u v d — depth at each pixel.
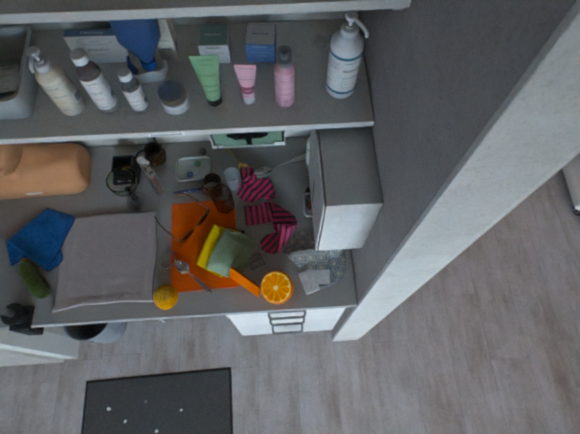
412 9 0.673
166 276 1.344
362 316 1.499
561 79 0.381
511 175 0.551
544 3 0.352
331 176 0.946
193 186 1.471
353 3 0.664
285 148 1.534
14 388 2.044
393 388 2.053
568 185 2.397
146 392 2.035
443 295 2.233
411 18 0.680
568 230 2.383
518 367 2.094
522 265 2.301
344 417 2.001
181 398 2.025
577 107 0.422
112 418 1.990
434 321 2.180
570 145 0.490
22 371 2.074
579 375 2.082
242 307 1.307
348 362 2.098
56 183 1.391
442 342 2.139
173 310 1.302
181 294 1.322
